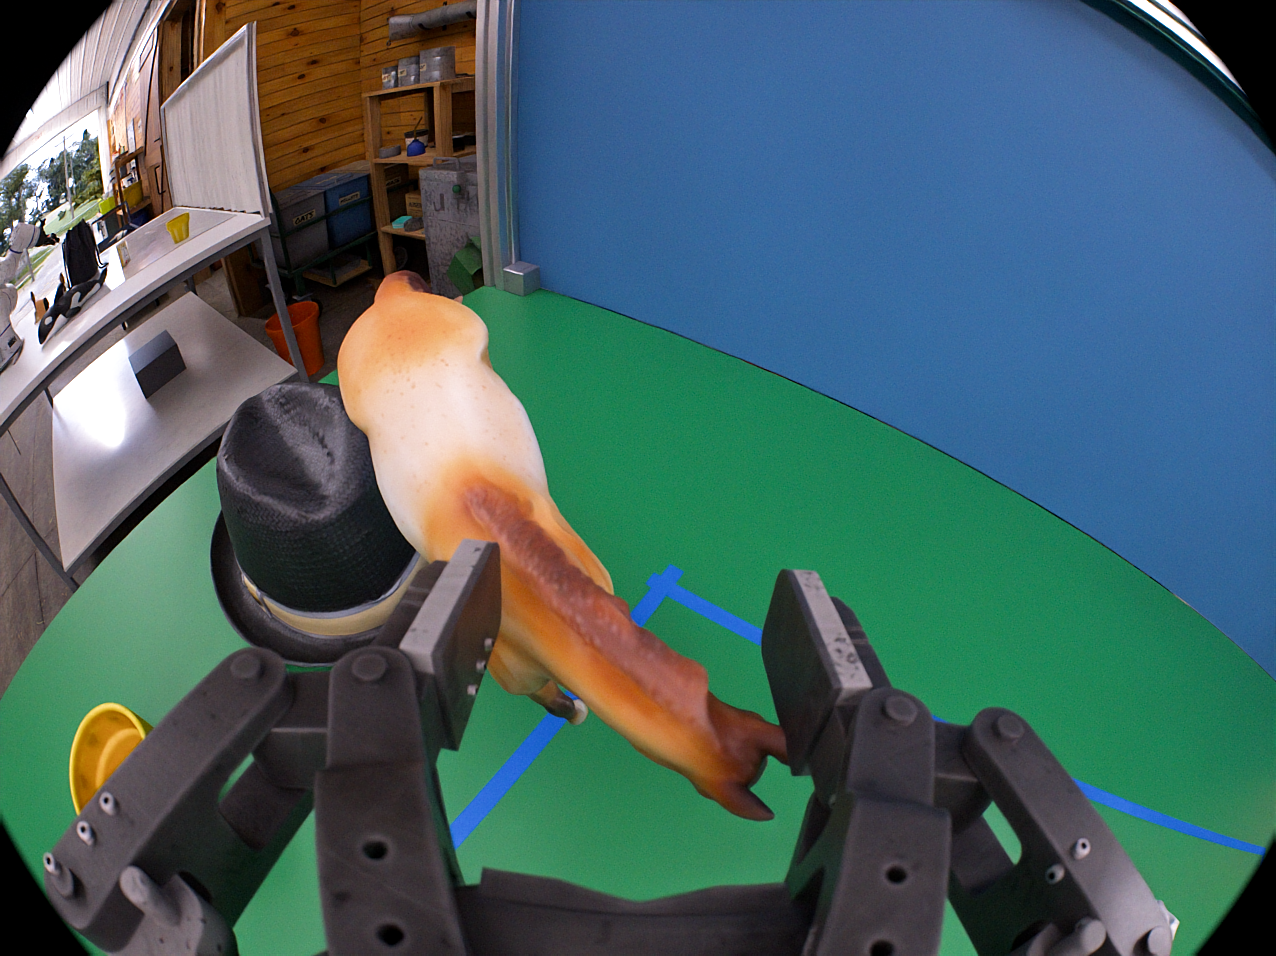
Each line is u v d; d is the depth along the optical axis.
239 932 0.166
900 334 0.488
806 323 0.544
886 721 0.063
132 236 1.546
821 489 0.479
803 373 0.585
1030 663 0.353
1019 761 0.054
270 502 0.271
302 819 0.057
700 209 0.526
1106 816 0.242
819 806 0.070
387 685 0.061
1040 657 0.357
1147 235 0.258
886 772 0.055
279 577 0.297
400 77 1.629
